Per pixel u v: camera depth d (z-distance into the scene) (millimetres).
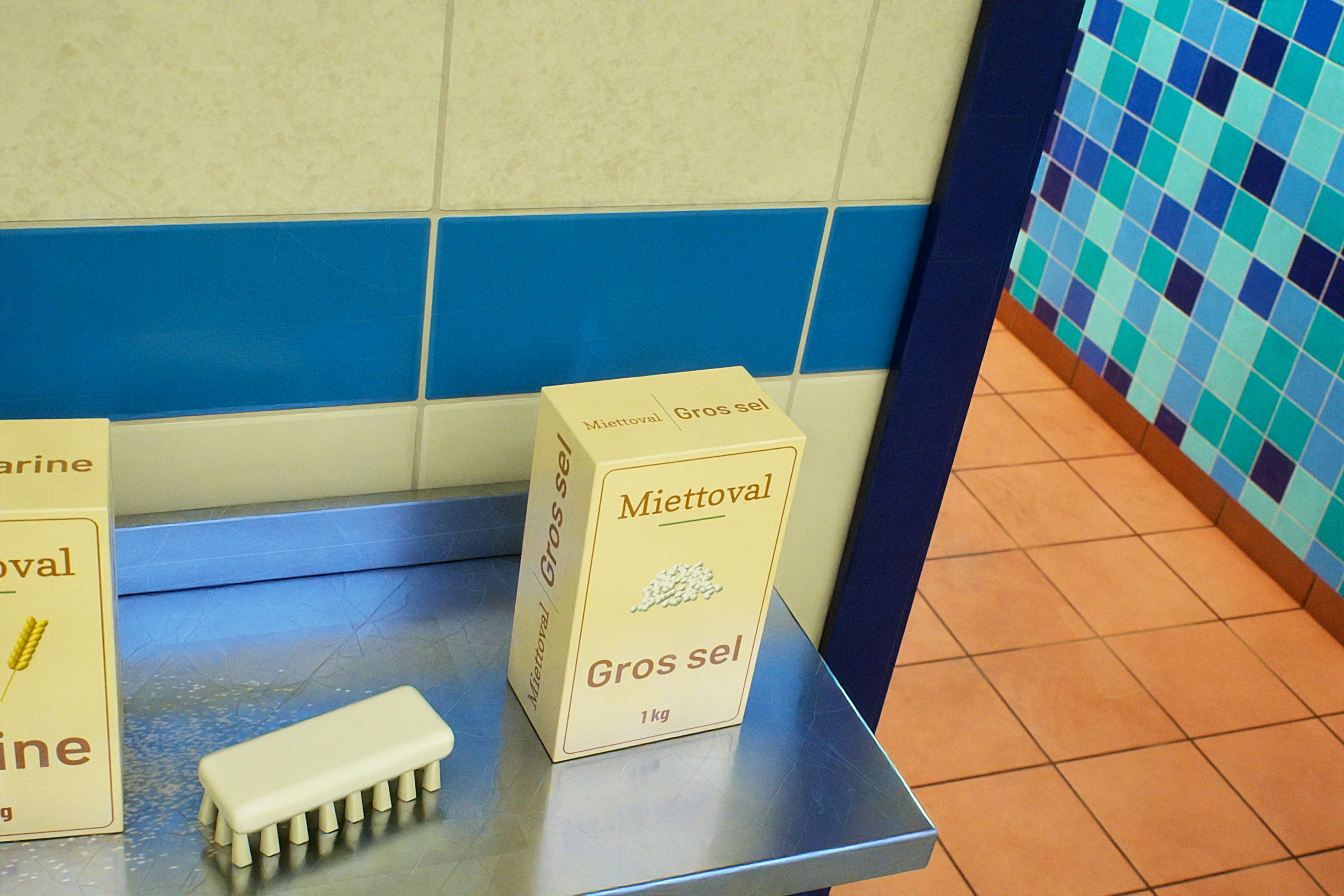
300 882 651
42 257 686
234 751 661
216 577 793
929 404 894
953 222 829
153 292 712
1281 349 3441
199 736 710
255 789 645
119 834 658
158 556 775
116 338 718
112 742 632
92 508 572
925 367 878
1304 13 3304
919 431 903
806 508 922
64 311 703
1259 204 3465
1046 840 2759
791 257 821
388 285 750
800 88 768
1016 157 820
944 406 899
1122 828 2809
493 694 759
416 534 821
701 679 737
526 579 728
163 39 653
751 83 757
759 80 758
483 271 764
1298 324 3391
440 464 817
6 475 581
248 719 723
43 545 575
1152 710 3091
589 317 799
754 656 743
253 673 749
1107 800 2863
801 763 749
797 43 754
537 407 818
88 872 640
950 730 2962
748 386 708
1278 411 3464
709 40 738
